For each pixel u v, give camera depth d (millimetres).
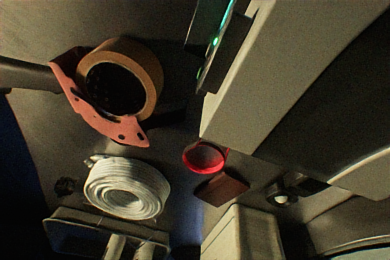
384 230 359
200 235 609
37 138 419
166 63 280
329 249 423
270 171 391
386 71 167
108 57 227
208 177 428
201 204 499
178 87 301
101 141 400
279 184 392
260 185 422
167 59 276
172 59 276
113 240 597
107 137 391
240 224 438
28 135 416
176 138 368
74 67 273
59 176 501
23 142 1866
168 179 452
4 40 294
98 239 729
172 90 306
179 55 271
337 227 416
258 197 450
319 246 442
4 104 1596
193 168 403
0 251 2585
